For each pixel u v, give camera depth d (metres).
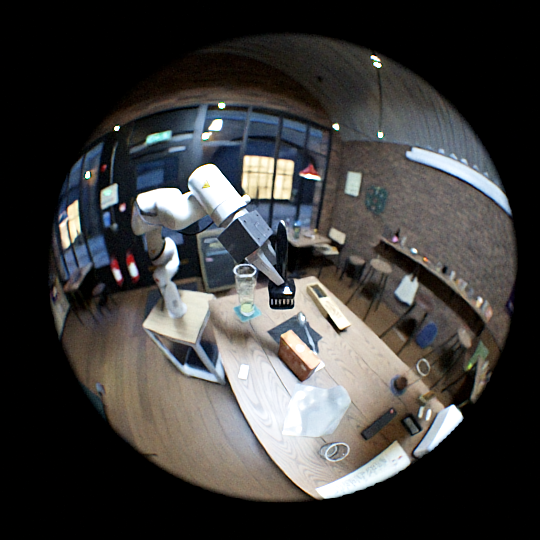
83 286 0.861
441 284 1.272
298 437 0.224
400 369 0.390
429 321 1.438
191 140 1.243
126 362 0.788
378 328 1.772
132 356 0.897
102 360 0.550
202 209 0.310
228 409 0.846
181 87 0.539
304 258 3.293
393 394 0.304
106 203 0.873
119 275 1.389
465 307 0.865
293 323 0.605
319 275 2.790
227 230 0.265
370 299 2.309
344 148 2.211
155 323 0.640
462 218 0.821
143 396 0.593
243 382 0.372
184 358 1.170
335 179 2.590
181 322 0.703
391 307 2.099
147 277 1.829
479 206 0.487
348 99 1.124
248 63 0.608
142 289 1.821
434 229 1.281
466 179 0.527
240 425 0.731
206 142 1.375
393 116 0.904
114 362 0.673
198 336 0.672
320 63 0.533
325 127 1.885
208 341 1.427
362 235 2.462
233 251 0.283
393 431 0.167
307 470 0.111
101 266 1.181
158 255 0.541
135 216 0.328
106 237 1.116
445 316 1.180
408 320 1.793
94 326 0.807
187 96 0.728
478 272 0.676
